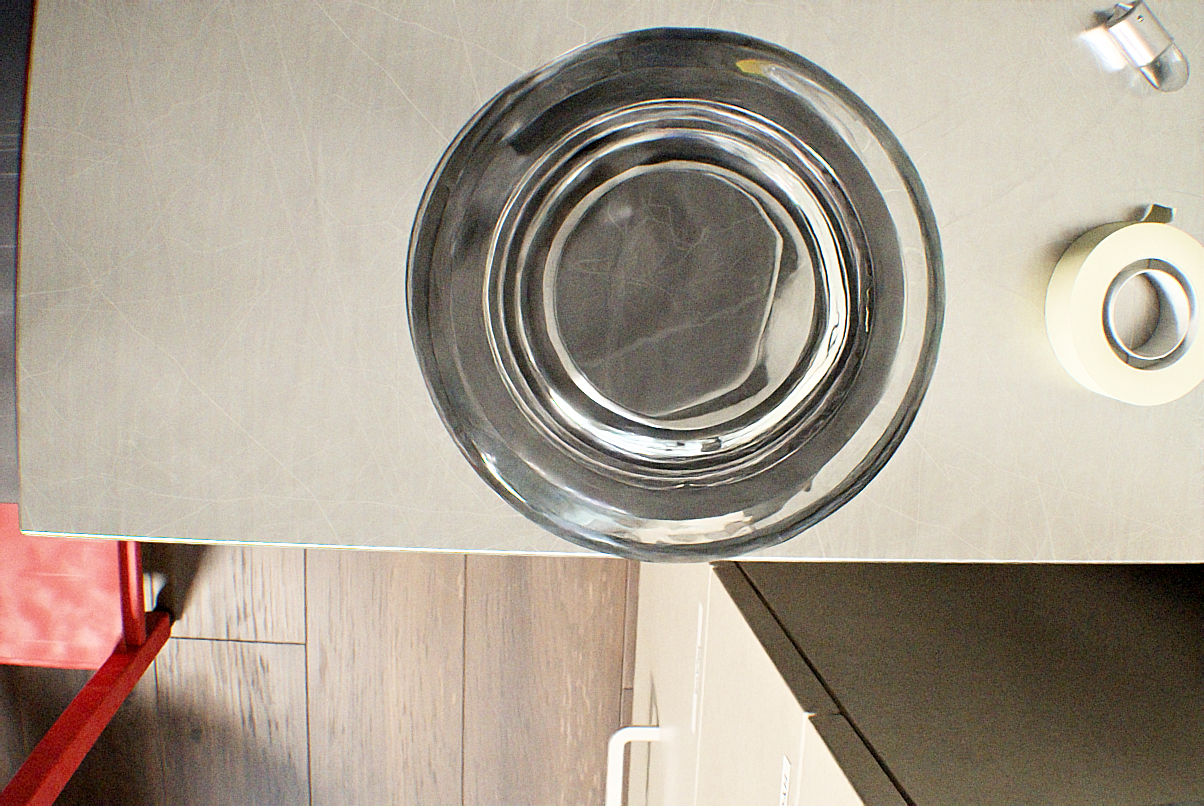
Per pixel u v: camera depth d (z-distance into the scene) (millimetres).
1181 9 394
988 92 392
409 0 368
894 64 387
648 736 1021
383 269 380
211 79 365
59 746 881
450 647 1284
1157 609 750
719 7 379
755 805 663
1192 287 390
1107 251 384
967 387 405
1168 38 380
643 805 1101
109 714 999
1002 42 389
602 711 1312
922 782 494
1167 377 392
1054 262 402
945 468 409
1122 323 408
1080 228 402
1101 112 396
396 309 382
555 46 375
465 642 1285
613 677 1307
